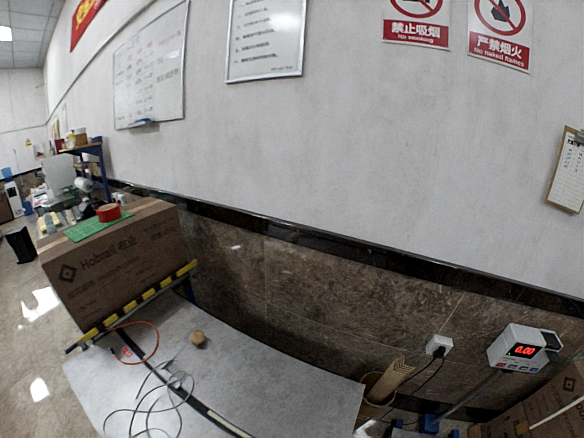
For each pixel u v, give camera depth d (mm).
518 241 444
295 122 647
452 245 561
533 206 389
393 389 670
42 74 2495
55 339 988
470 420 730
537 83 266
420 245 613
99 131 1343
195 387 488
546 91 259
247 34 570
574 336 351
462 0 270
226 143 798
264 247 888
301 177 715
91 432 568
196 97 775
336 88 548
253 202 848
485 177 447
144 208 799
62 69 1576
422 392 815
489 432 539
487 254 510
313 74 557
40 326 1017
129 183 1263
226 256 1030
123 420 335
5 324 843
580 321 331
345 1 412
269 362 600
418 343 723
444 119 450
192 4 588
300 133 655
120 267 651
